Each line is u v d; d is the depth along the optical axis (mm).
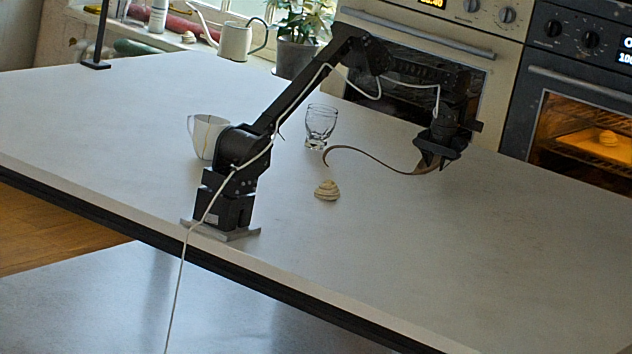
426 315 2856
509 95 4206
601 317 3035
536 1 4146
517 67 4183
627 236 3604
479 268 3172
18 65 5850
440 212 3493
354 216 3340
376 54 3266
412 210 3466
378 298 2891
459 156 3681
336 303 2886
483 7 4217
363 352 4144
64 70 4046
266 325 4191
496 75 4219
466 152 4052
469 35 4246
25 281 4156
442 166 3715
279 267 2946
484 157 4039
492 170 3930
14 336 3810
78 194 3188
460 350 2758
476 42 4238
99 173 3279
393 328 2827
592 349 2858
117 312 4076
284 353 4034
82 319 3989
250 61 5444
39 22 5888
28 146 3362
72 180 3199
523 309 2990
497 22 4200
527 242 3406
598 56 4057
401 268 3077
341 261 3047
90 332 3921
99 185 3203
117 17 5667
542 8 4124
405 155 3903
